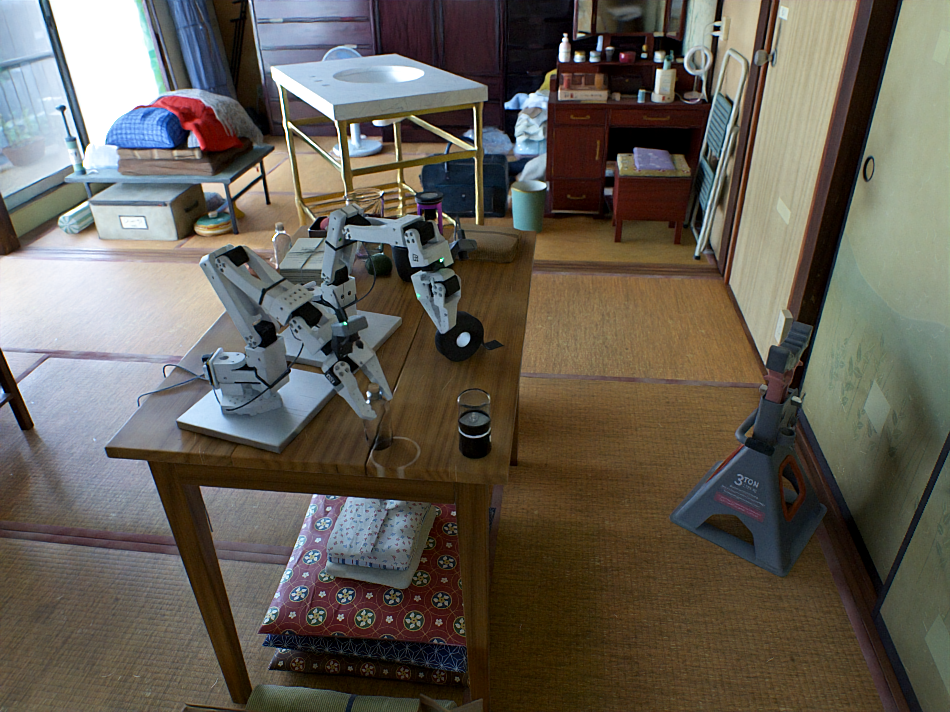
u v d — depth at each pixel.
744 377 2.399
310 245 1.483
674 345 2.591
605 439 2.128
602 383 2.386
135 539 1.813
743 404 2.264
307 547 1.560
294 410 1.067
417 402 1.105
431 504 1.658
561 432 2.162
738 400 2.283
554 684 1.442
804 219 2.102
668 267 3.179
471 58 4.767
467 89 2.452
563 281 3.073
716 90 3.211
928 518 1.345
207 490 1.971
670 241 3.432
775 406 1.599
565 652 1.505
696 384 2.367
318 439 1.031
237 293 1.003
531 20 4.575
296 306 0.940
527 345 2.613
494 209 3.719
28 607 1.632
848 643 1.502
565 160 3.552
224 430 1.028
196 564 1.195
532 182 3.544
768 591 1.629
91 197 3.562
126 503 1.931
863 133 1.789
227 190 3.514
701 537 1.780
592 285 3.032
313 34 4.953
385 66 2.906
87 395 2.393
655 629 1.549
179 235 3.584
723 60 3.142
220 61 4.862
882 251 1.669
